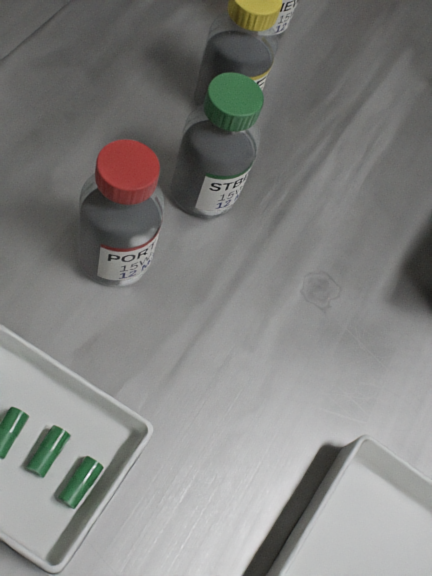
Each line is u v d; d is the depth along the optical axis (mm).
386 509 392
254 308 438
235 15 425
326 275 460
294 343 432
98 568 352
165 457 384
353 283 461
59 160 461
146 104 497
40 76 490
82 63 503
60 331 406
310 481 394
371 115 535
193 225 458
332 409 417
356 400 422
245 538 373
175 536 366
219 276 444
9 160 453
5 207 437
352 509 388
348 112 532
